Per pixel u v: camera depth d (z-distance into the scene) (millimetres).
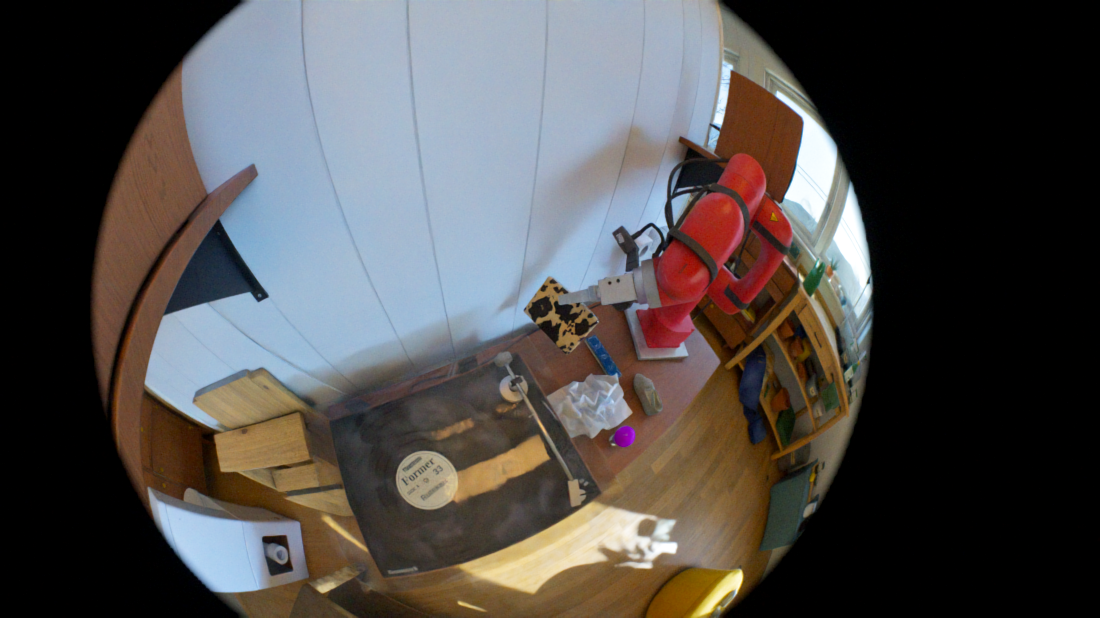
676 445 873
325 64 107
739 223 167
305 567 450
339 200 225
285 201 190
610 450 418
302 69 98
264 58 60
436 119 204
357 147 192
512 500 298
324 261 270
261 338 291
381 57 127
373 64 130
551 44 157
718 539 399
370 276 322
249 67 56
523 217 362
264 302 256
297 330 324
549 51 166
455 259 370
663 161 374
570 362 554
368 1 64
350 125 170
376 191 240
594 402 461
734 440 782
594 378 495
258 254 209
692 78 196
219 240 156
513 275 460
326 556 544
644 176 391
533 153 281
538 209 362
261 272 227
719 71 155
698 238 207
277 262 232
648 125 289
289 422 399
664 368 527
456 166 258
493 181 294
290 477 484
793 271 521
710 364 517
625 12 99
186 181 53
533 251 432
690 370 514
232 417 332
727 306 334
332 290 307
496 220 346
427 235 316
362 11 73
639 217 494
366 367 475
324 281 290
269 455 347
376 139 195
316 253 256
